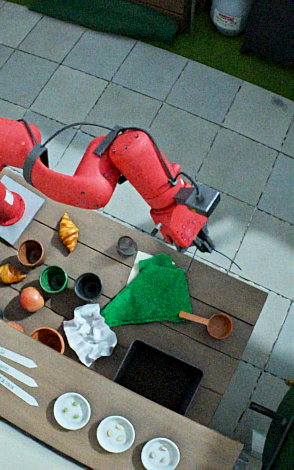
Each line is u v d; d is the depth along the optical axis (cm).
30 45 258.9
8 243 129.5
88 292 124.0
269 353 199.8
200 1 260.7
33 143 64.5
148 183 64.0
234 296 123.3
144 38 257.7
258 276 211.0
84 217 131.5
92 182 61.9
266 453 122.8
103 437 73.7
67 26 262.9
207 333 120.3
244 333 120.0
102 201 63.8
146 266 123.3
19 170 231.3
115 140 63.9
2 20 267.4
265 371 197.3
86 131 237.6
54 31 261.9
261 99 242.1
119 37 258.5
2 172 136.9
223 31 255.5
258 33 223.1
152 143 62.1
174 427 74.6
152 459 72.5
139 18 246.2
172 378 114.7
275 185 225.5
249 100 242.0
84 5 259.7
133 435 72.6
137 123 238.3
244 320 121.1
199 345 119.3
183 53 253.3
